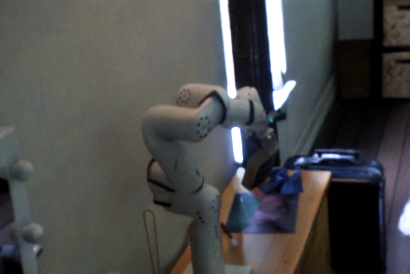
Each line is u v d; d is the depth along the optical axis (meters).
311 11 4.532
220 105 1.880
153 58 2.220
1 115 1.492
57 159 1.701
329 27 5.158
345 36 5.518
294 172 2.691
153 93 2.225
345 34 5.513
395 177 3.993
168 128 1.837
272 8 3.782
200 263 2.090
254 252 2.319
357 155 2.980
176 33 2.396
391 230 3.470
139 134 2.134
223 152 2.899
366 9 5.394
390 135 4.553
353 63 5.136
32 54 1.595
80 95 1.798
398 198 3.763
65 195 1.739
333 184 2.851
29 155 1.591
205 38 2.668
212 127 1.866
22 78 1.560
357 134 4.627
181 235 2.475
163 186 1.973
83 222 1.825
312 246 2.574
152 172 1.992
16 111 1.541
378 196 2.820
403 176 3.995
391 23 4.928
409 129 4.610
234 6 2.695
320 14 4.821
